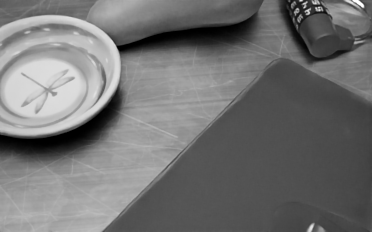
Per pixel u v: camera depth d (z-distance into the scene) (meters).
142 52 0.526
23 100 0.491
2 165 0.469
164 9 0.506
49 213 0.445
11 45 0.516
